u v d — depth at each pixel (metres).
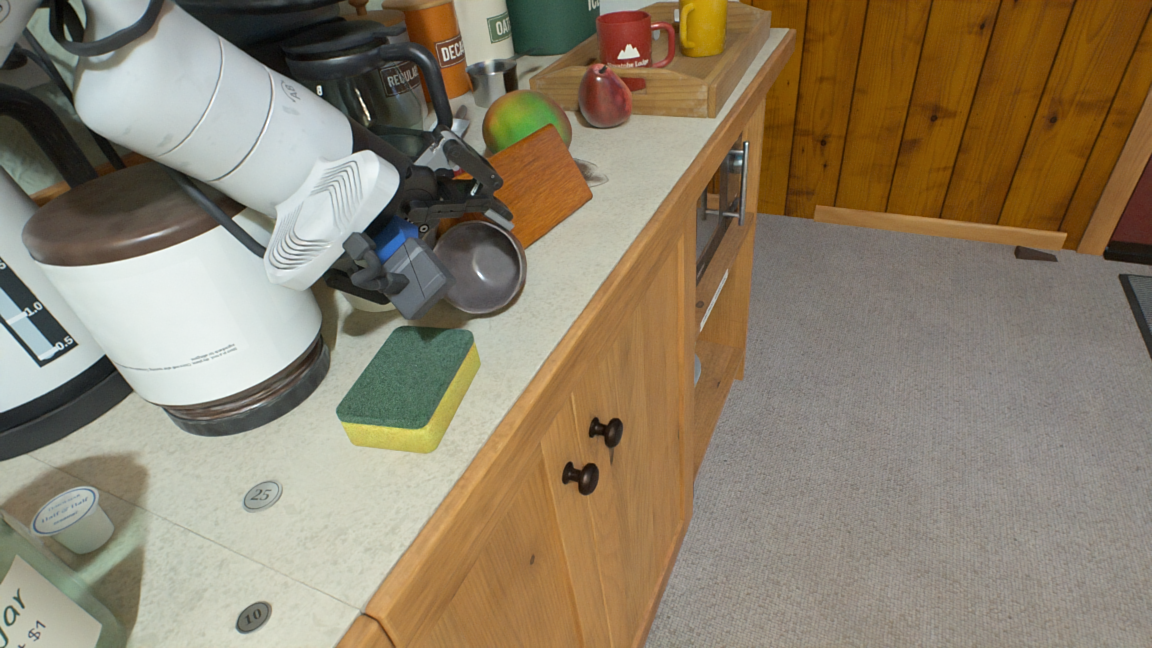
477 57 1.056
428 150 0.413
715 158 0.781
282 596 0.334
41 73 0.618
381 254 0.375
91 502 0.362
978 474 1.409
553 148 0.636
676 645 1.170
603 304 0.525
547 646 0.652
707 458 1.513
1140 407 1.520
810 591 1.229
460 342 0.444
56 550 0.371
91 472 0.419
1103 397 1.555
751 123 1.275
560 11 1.108
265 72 0.314
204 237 0.357
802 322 1.892
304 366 0.451
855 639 1.150
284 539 0.363
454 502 0.373
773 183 2.353
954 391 1.615
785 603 1.215
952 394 1.608
